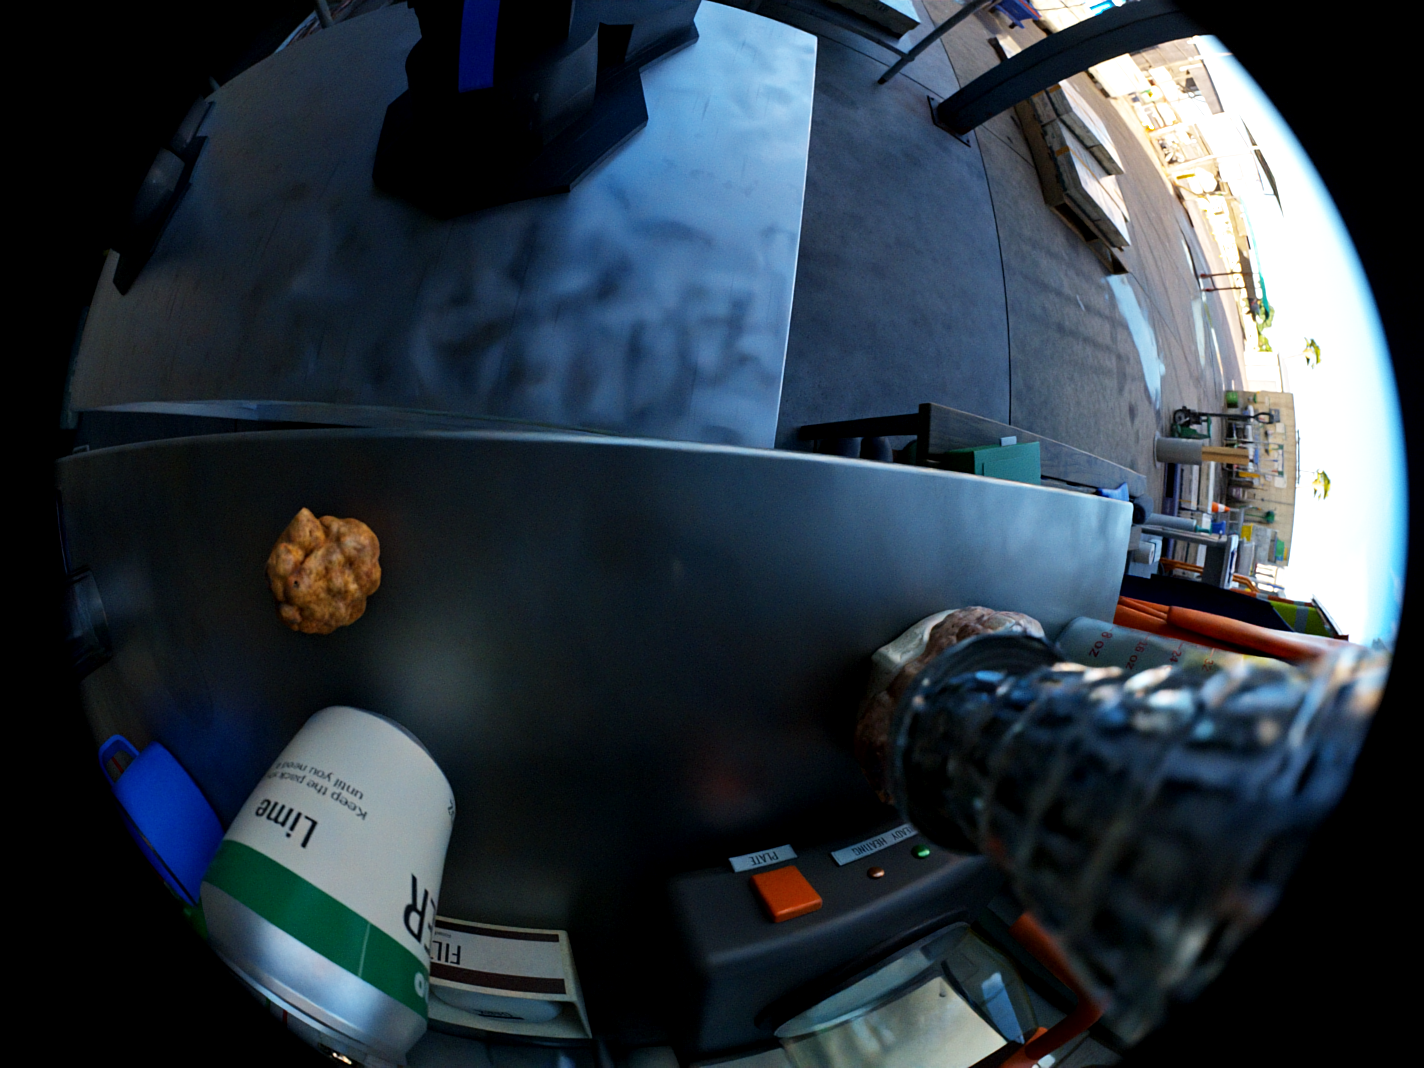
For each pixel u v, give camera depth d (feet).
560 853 0.446
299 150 0.379
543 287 0.719
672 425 0.841
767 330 0.879
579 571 0.421
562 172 0.659
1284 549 10.011
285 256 0.468
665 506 0.442
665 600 0.454
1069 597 0.756
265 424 2.075
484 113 0.454
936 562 0.578
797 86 0.808
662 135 0.733
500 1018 0.275
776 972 0.319
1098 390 5.542
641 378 0.809
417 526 0.359
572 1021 0.370
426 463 0.356
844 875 0.454
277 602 0.241
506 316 0.704
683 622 0.464
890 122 3.600
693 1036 0.332
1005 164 4.359
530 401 0.745
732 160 0.795
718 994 0.297
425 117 0.427
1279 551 9.868
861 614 0.542
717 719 0.493
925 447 2.104
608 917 0.485
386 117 0.459
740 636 0.488
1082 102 3.481
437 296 0.647
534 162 0.633
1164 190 10.307
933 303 4.012
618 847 0.473
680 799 0.493
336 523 0.288
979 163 4.148
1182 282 9.375
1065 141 3.777
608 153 0.692
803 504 0.493
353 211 0.523
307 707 0.314
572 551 0.416
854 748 0.524
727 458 0.457
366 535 0.305
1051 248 4.824
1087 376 5.352
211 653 0.242
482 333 0.694
